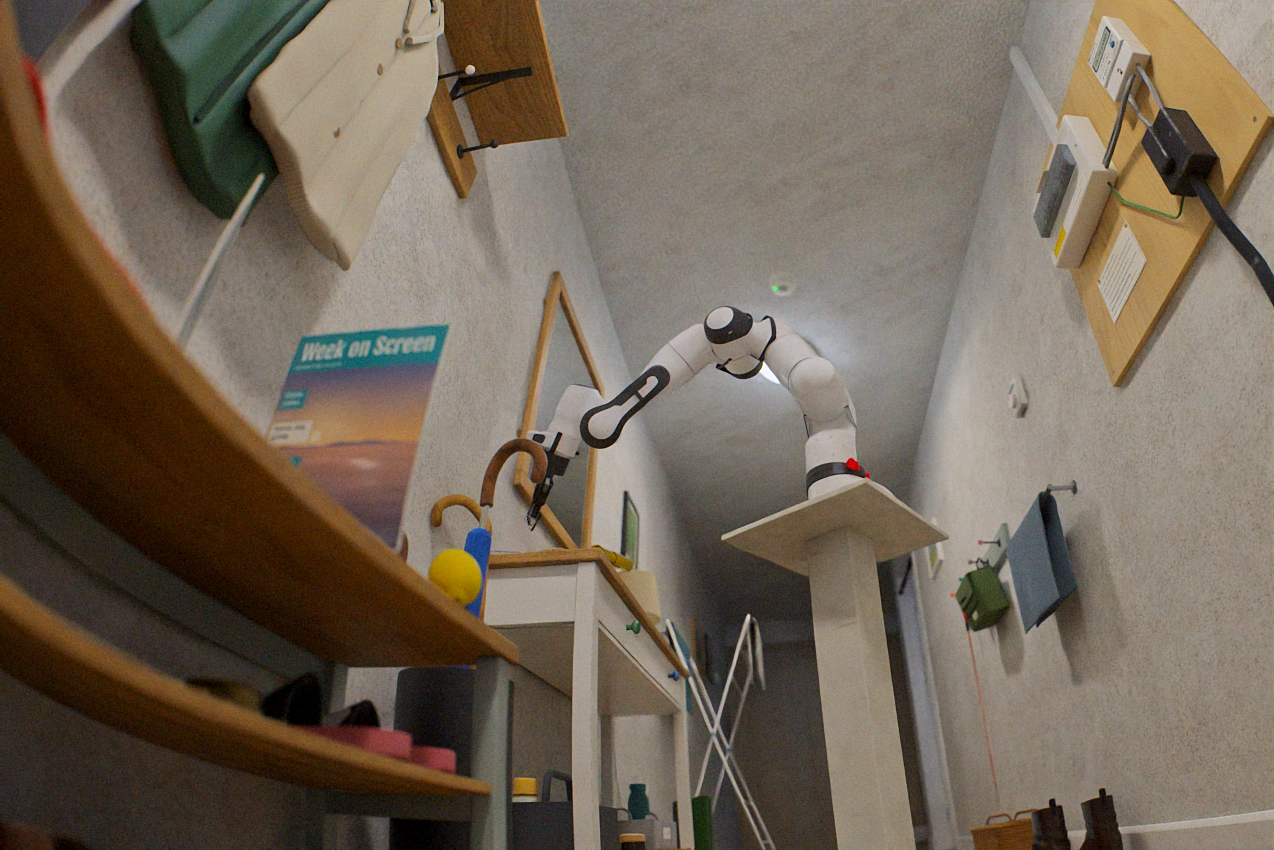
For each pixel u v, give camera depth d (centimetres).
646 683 178.4
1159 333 136.3
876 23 179.9
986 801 299.6
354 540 48.9
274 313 70.1
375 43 72.4
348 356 63.6
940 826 438.0
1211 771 124.5
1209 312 118.1
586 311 235.6
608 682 173.5
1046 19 169.2
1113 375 155.0
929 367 339.5
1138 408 148.3
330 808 66.4
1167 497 138.9
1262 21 89.0
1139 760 154.9
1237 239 100.7
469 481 136.2
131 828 35.3
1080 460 181.6
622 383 292.3
